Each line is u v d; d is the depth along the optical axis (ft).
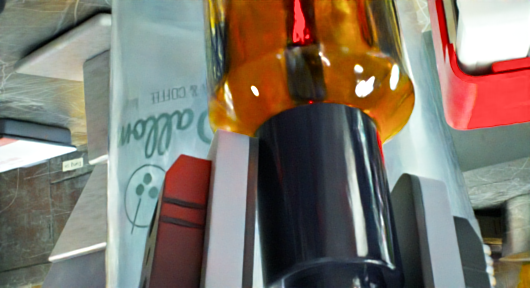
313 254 0.447
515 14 0.726
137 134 1.024
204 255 0.439
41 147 1.960
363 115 0.503
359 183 0.472
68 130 2.010
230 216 0.450
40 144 1.935
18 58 1.543
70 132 2.014
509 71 0.821
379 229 0.462
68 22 1.407
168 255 0.439
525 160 5.151
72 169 7.643
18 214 8.039
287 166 0.480
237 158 0.482
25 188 8.014
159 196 0.482
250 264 0.432
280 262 0.456
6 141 1.880
